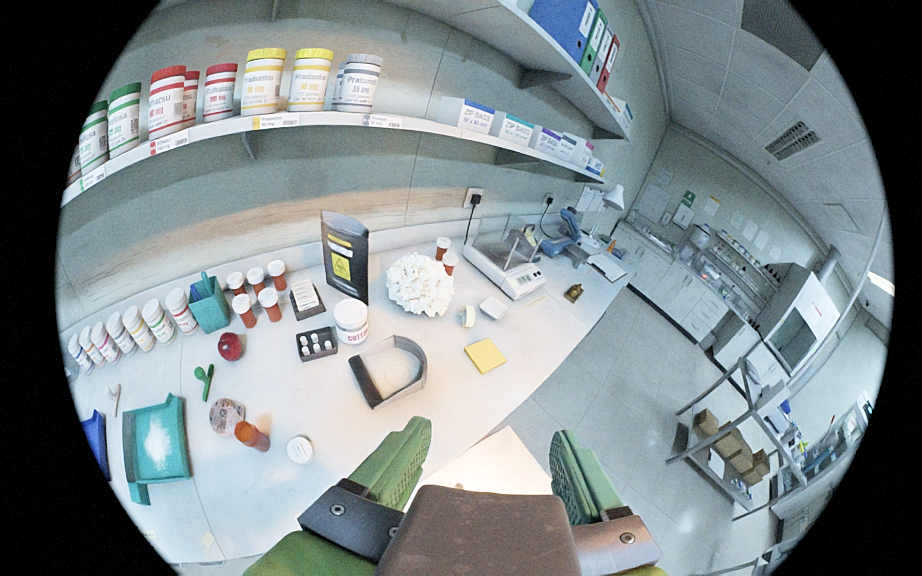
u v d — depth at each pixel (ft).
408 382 1.435
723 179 6.880
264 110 0.620
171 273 0.852
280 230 1.575
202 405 0.655
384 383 1.373
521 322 2.225
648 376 6.065
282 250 1.653
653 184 9.986
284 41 0.676
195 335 0.927
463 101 1.417
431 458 1.075
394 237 2.506
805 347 3.070
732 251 7.393
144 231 0.514
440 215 2.826
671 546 1.526
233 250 1.304
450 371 1.600
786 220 4.357
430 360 1.626
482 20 1.107
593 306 2.828
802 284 3.315
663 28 2.343
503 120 1.769
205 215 0.972
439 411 1.334
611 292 3.310
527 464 1.561
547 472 3.372
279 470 0.684
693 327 8.360
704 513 1.959
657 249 9.284
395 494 0.221
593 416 4.596
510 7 0.852
